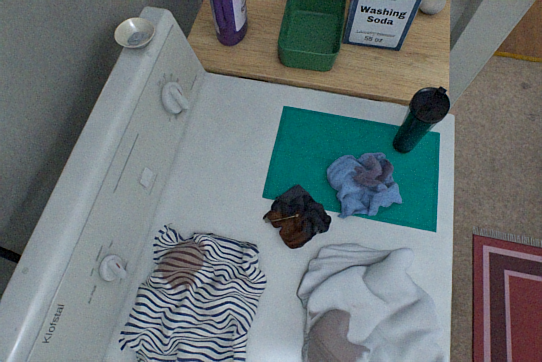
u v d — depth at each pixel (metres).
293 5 0.919
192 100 0.802
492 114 1.879
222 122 0.791
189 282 0.612
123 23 0.645
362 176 0.697
